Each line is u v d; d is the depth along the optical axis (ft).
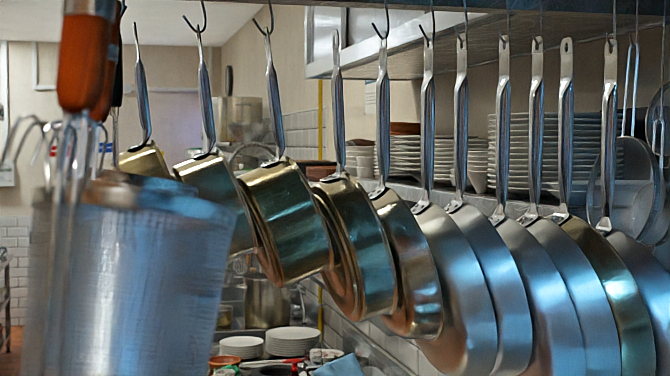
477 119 8.346
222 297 18.981
